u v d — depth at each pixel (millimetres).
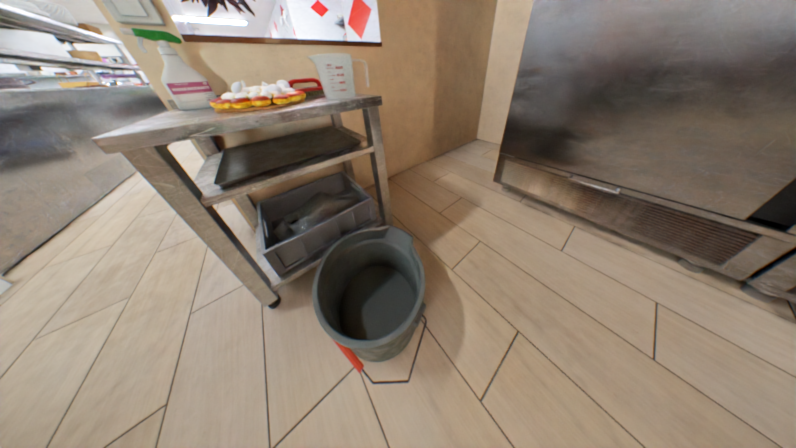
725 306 524
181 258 789
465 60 1360
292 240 575
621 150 603
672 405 382
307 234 602
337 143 649
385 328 524
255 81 682
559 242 743
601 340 477
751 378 407
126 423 406
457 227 847
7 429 409
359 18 991
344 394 423
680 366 429
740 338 464
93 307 631
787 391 389
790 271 454
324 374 454
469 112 1637
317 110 448
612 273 624
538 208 924
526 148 832
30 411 430
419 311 409
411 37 1017
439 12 1072
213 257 783
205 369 475
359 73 910
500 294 588
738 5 394
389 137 1172
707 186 501
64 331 572
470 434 367
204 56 586
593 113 625
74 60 1489
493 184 1136
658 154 547
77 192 1129
